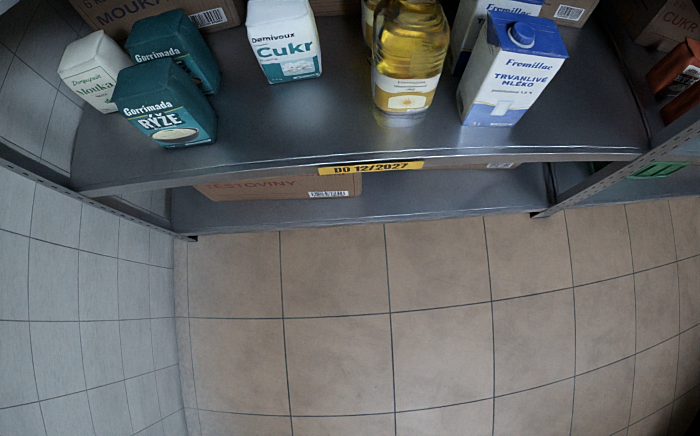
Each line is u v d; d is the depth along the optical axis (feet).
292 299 3.294
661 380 2.741
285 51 1.484
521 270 3.228
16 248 1.371
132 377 2.350
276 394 3.092
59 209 1.797
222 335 3.243
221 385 3.128
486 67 1.212
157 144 1.728
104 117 1.804
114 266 2.394
